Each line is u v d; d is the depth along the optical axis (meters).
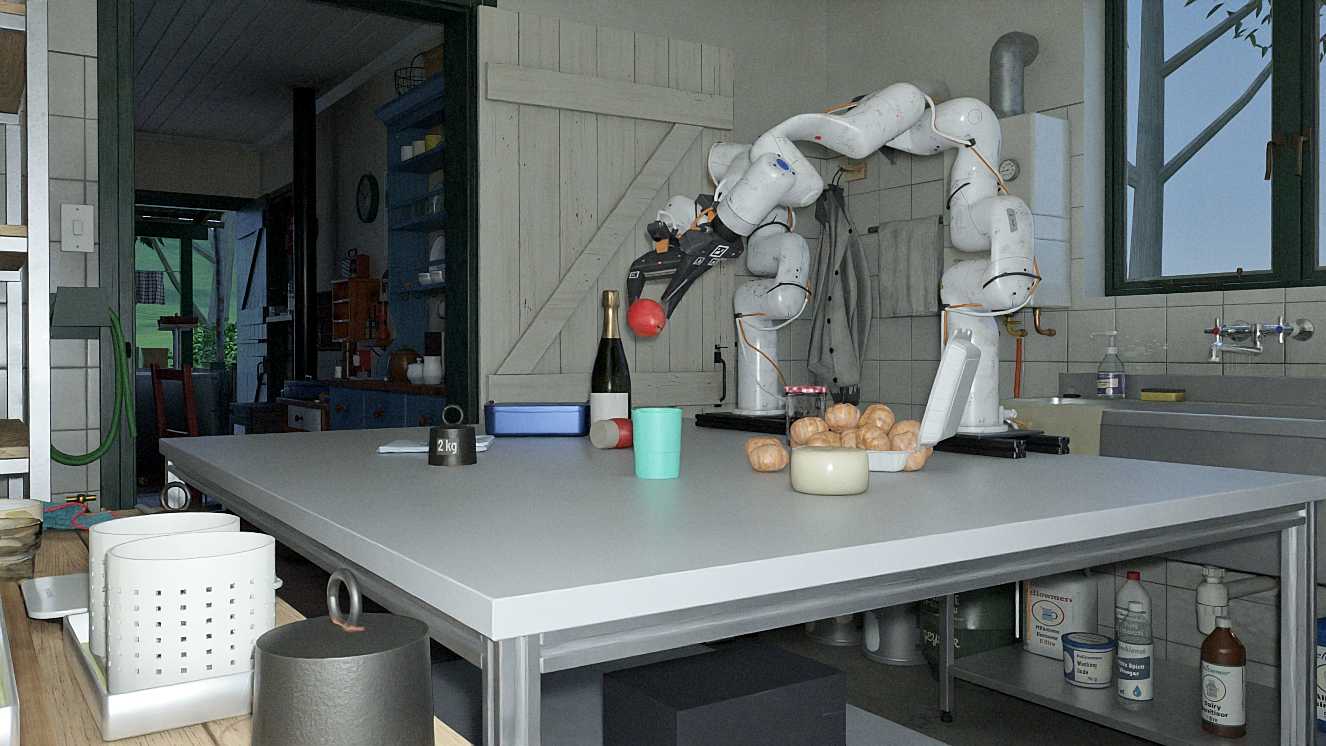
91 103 2.524
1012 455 1.742
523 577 0.841
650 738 1.693
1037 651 2.843
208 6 4.483
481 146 3.058
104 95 2.528
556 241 3.182
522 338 3.108
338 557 1.132
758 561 0.905
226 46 5.068
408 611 0.947
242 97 6.085
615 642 0.839
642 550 0.953
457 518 1.138
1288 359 2.553
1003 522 1.102
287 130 6.834
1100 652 2.554
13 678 0.565
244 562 0.719
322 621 0.623
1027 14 3.172
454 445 1.659
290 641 0.592
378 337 5.102
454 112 3.184
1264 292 2.599
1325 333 2.484
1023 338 3.190
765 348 2.385
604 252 3.246
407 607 0.956
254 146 7.470
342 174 5.909
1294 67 2.632
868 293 3.678
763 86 3.732
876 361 3.700
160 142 7.151
